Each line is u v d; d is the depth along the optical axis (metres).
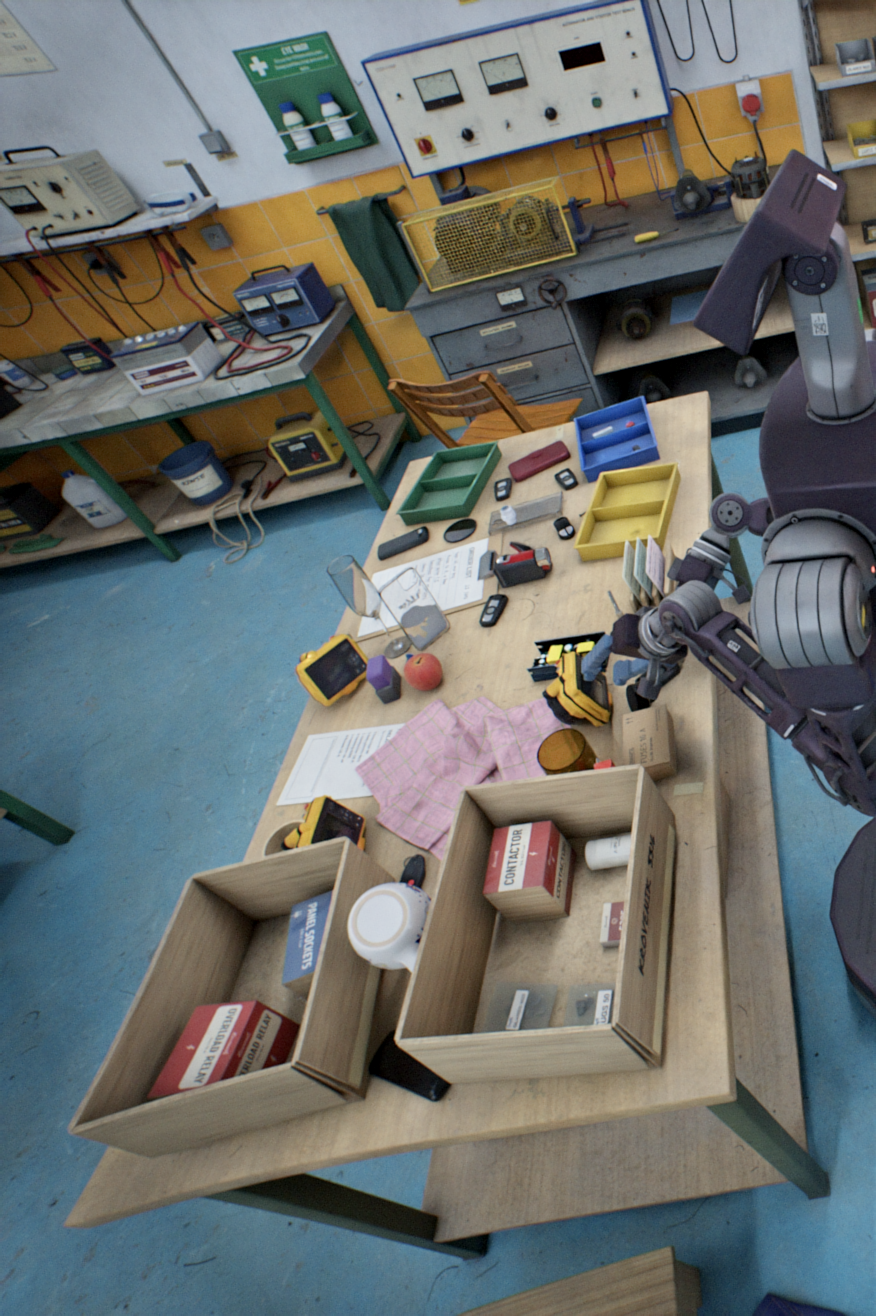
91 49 2.741
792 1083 1.497
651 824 1.070
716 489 2.205
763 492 3.183
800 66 3.169
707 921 1.077
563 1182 1.407
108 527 3.451
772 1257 1.436
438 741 1.354
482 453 2.007
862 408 0.891
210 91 2.861
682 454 1.894
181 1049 0.924
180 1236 1.581
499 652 1.505
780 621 0.774
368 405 3.778
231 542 3.436
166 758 2.585
